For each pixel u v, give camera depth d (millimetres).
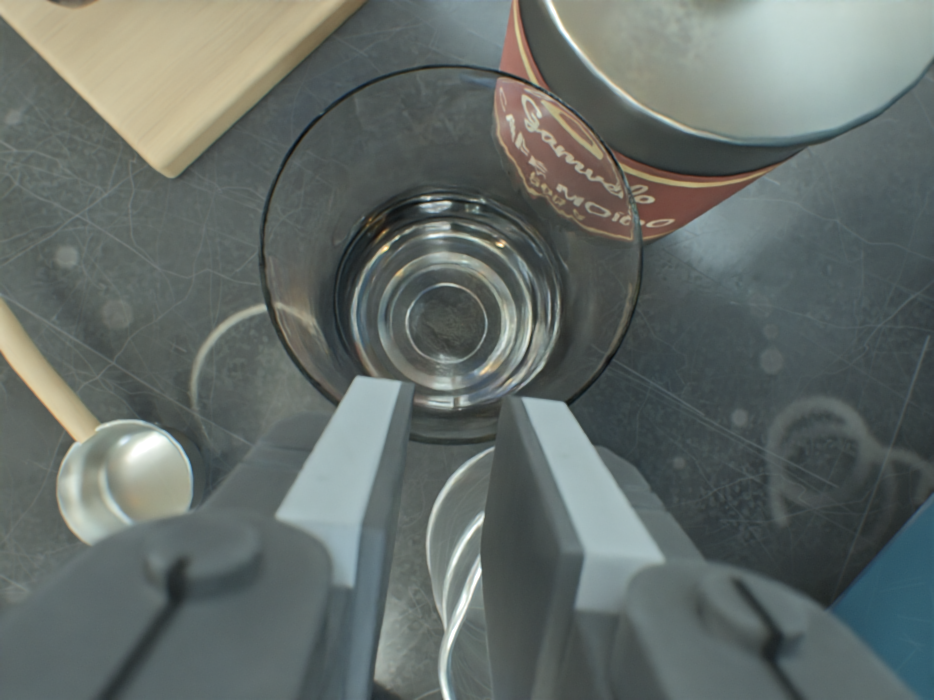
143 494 249
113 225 256
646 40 135
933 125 276
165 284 256
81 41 240
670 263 267
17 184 254
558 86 160
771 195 271
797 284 270
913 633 169
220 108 243
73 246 254
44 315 253
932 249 274
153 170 257
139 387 254
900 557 192
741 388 267
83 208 255
